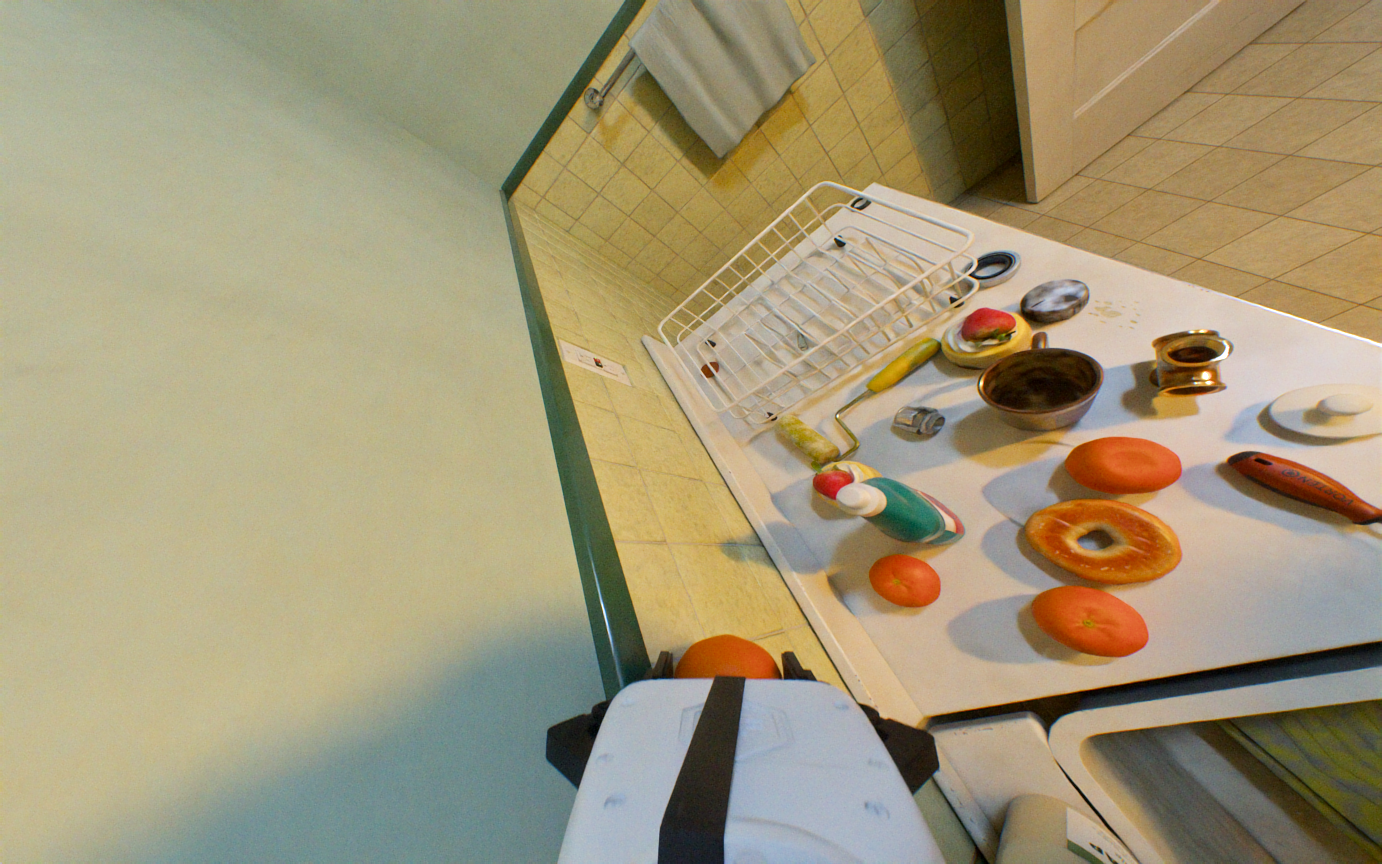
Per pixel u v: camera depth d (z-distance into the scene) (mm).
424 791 154
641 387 608
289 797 133
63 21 384
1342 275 825
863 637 418
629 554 314
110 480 164
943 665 380
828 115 1107
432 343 371
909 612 413
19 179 236
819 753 122
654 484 418
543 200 1103
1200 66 1052
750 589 384
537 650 221
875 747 127
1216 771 440
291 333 277
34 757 112
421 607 201
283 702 148
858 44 988
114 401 184
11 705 115
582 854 91
